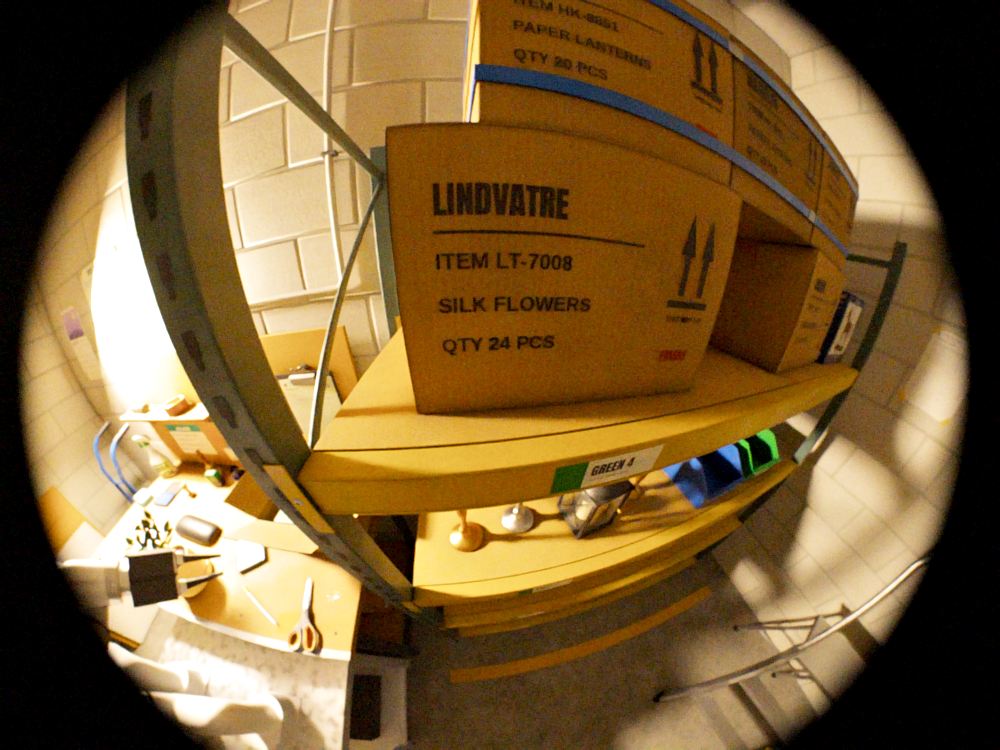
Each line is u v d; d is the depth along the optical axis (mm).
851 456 442
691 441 222
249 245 475
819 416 601
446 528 529
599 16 83
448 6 258
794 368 362
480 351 219
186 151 51
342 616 405
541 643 835
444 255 174
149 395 539
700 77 108
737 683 418
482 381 235
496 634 885
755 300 354
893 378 295
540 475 195
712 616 767
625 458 207
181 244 67
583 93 122
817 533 516
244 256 484
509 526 529
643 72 112
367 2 213
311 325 627
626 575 700
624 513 546
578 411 251
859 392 430
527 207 163
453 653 793
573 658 752
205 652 235
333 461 180
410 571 1037
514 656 785
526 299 200
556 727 477
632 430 220
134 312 416
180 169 52
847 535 381
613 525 518
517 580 417
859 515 356
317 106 165
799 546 583
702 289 210
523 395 248
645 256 191
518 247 178
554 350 228
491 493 197
